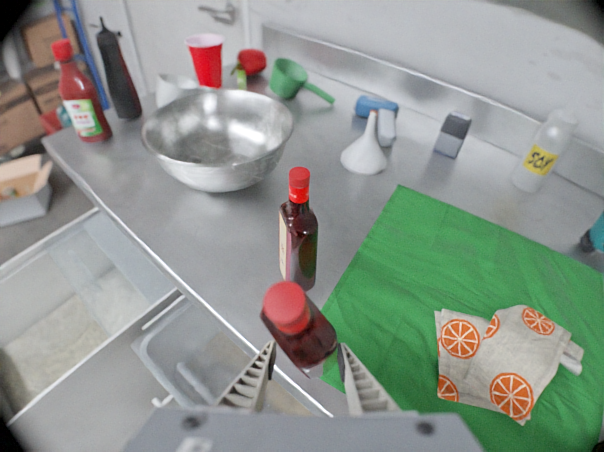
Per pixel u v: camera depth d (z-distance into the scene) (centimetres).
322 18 81.8
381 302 40.5
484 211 54.1
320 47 84.4
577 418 31.1
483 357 34.7
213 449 9.0
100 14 157.5
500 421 31.2
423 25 67.3
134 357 61.8
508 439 29.9
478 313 40.1
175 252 43.9
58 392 47.5
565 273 45.5
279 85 73.2
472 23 60.8
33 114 181.0
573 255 48.4
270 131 58.8
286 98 76.4
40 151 204.9
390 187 56.7
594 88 52.7
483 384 33.2
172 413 10.6
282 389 73.3
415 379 34.1
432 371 34.8
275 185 55.0
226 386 70.4
